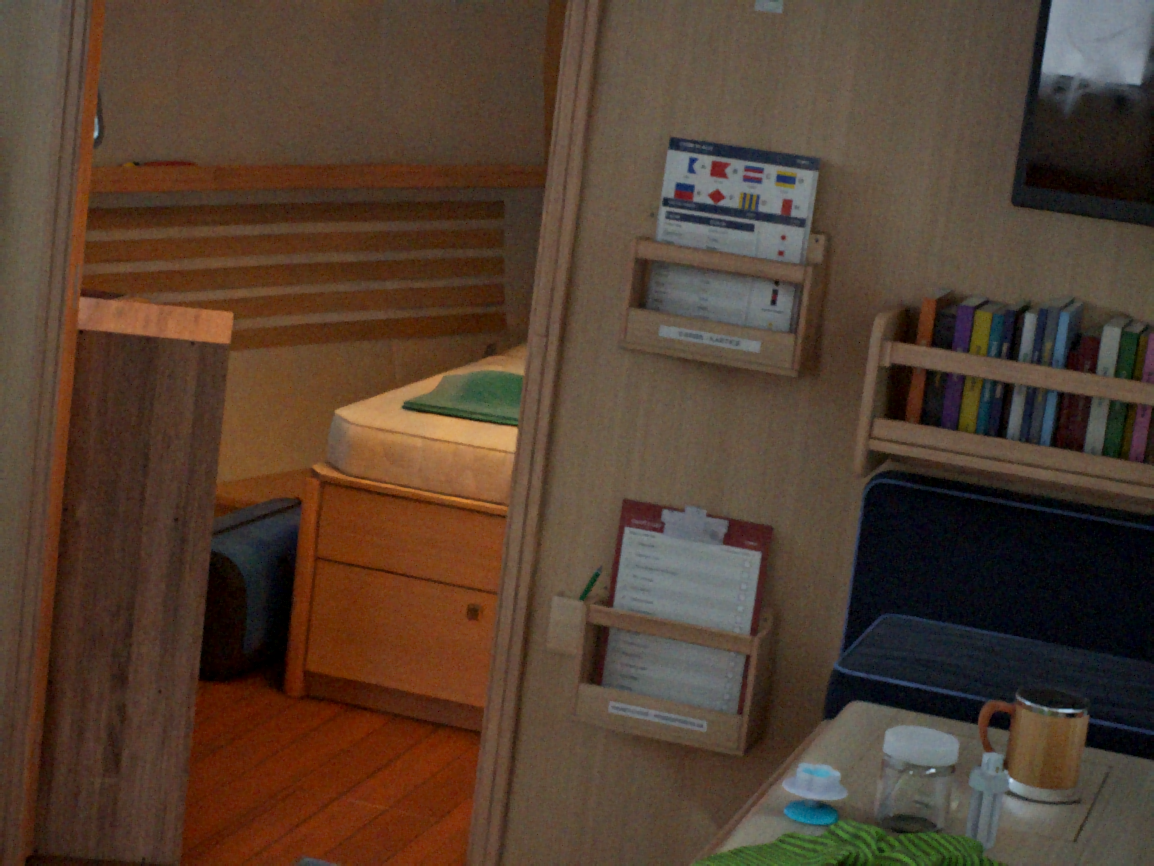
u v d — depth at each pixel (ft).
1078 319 12.496
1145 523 12.484
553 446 13.538
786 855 9.282
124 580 14.942
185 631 15.033
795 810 9.673
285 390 22.559
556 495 13.570
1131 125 12.147
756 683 13.080
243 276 22.163
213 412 14.808
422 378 23.923
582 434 13.482
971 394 12.439
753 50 12.945
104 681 15.043
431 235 23.925
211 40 21.739
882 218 12.869
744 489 13.267
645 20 13.085
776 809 9.767
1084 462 12.107
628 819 13.698
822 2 12.811
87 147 14.267
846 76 12.826
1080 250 12.606
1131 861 9.671
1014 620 12.679
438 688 18.322
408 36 23.513
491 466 17.996
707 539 13.231
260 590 18.787
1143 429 12.196
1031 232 12.664
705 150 12.976
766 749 13.421
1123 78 12.128
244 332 22.176
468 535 18.090
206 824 15.997
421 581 18.249
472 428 18.407
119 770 15.152
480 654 18.193
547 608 13.671
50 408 14.328
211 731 17.708
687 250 12.870
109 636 14.995
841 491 13.119
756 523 13.164
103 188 20.135
